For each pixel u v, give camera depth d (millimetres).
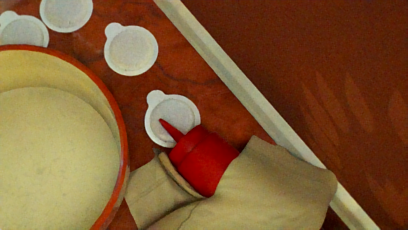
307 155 644
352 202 630
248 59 624
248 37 581
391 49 377
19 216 622
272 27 515
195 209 578
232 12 574
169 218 579
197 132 602
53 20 678
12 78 640
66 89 650
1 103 654
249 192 573
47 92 656
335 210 643
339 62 450
